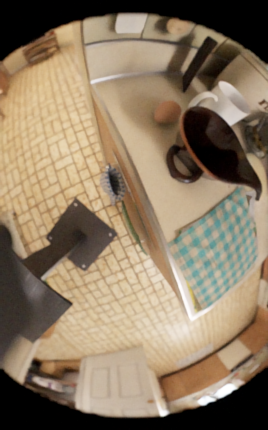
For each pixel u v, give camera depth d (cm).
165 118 17.9
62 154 102.2
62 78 92.7
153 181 21.0
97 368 92.4
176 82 20.4
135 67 16.8
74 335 112.7
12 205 98.0
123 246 113.6
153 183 21.0
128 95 19.4
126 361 100.7
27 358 42.8
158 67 17.6
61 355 111.9
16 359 31.3
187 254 22.1
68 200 105.6
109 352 119.9
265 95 9.4
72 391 51.2
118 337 119.4
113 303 115.7
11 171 95.5
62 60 86.9
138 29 5.4
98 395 44.6
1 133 88.3
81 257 108.4
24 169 97.8
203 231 22.3
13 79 75.1
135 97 19.6
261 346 77.2
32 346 60.3
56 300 23.7
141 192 21.0
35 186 100.7
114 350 120.4
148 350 126.7
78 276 110.1
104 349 118.6
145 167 20.7
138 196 26.1
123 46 10.3
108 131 25.7
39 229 103.4
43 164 100.4
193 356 142.1
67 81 94.4
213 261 22.9
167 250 21.9
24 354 44.5
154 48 11.5
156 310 122.1
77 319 112.1
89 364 98.9
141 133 20.3
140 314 120.2
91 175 106.8
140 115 20.0
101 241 109.8
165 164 21.1
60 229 104.8
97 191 108.3
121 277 115.0
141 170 20.6
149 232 32.1
